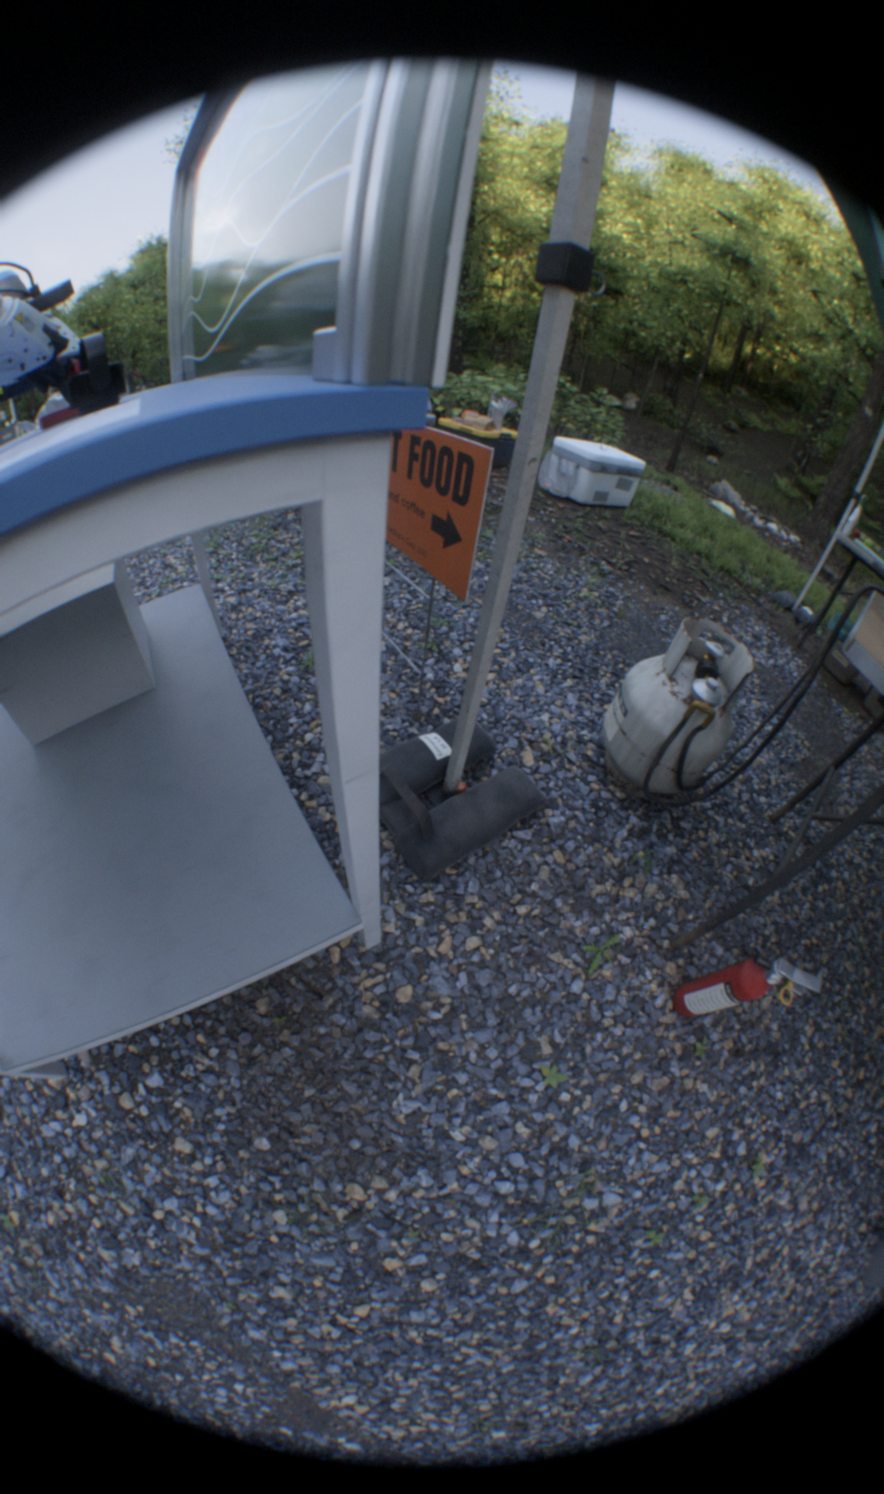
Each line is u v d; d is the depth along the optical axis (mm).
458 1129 587
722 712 811
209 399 107
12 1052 355
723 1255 326
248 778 738
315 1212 451
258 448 122
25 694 629
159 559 1649
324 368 129
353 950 781
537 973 786
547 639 1451
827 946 815
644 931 850
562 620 1532
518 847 959
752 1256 298
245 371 281
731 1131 541
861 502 1130
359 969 763
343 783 321
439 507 713
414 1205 478
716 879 940
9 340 125
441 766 982
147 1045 593
